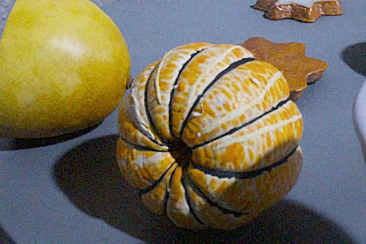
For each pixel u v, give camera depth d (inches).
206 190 4.77
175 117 4.97
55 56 6.83
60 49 6.89
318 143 7.09
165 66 5.29
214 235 5.52
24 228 5.79
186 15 13.03
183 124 4.92
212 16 12.79
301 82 8.19
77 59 6.94
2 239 6.03
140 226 5.77
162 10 13.57
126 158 5.33
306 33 11.18
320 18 12.00
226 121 4.73
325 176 6.34
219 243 5.38
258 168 4.76
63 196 6.40
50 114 6.91
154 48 11.10
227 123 4.74
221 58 5.21
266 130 4.78
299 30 11.39
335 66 9.45
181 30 12.03
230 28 11.89
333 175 6.33
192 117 4.87
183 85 4.99
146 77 5.48
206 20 12.55
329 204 5.79
